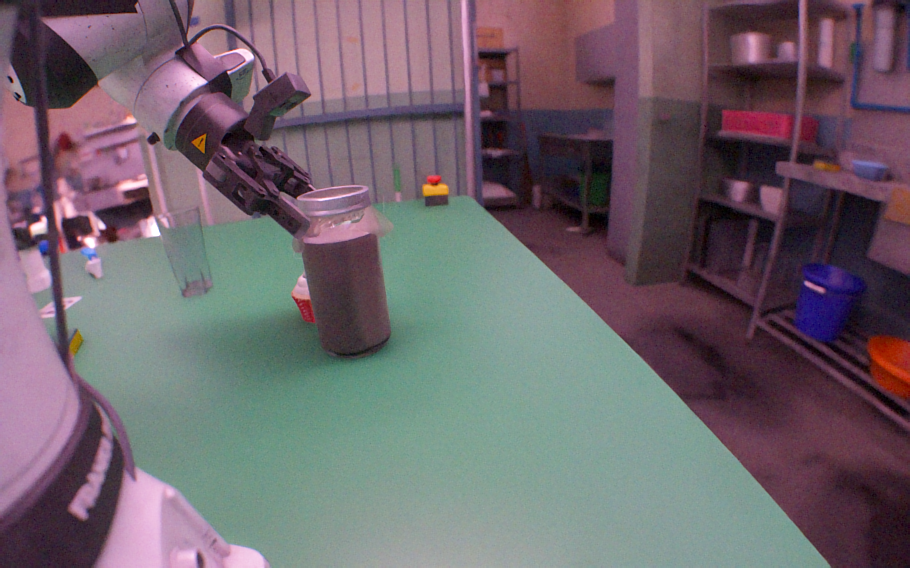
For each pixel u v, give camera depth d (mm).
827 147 1303
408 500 231
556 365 363
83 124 3200
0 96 65
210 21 1261
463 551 195
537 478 242
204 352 406
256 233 933
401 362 383
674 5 1505
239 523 207
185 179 1513
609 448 259
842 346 1131
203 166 309
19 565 59
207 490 229
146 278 670
